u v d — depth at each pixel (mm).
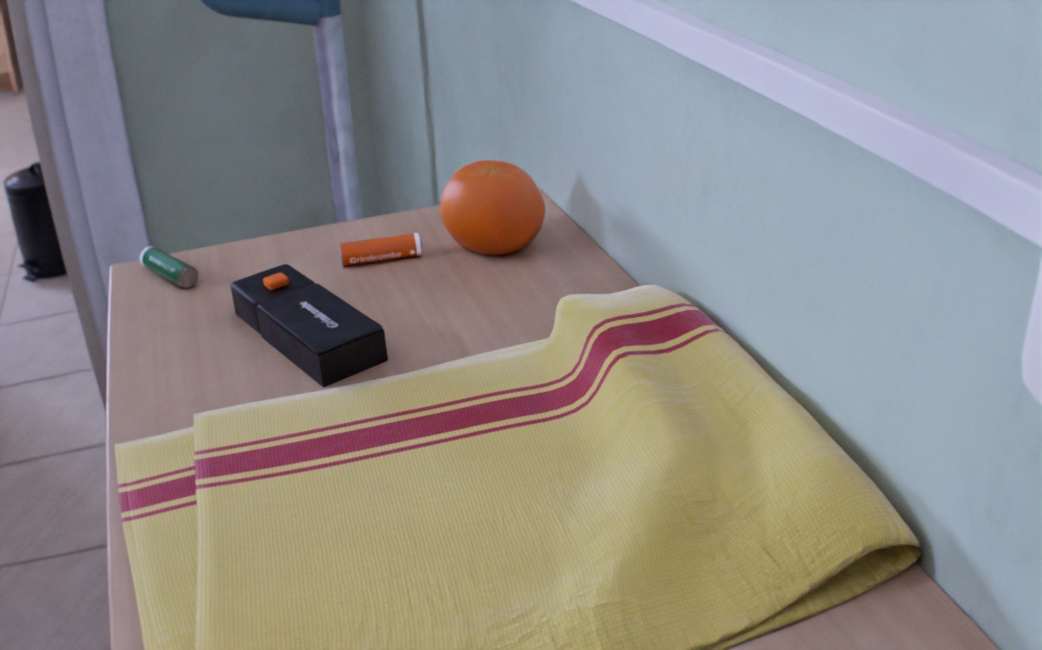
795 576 365
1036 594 318
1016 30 281
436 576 382
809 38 385
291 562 389
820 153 396
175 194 1289
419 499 423
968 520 348
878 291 378
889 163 355
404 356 534
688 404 443
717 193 485
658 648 345
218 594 372
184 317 579
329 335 513
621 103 569
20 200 2599
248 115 1277
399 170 1226
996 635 341
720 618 358
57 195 1367
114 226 1265
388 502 422
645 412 436
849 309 399
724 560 377
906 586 371
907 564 377
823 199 401
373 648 350
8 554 1710
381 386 499
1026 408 310
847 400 412
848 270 394
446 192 624
